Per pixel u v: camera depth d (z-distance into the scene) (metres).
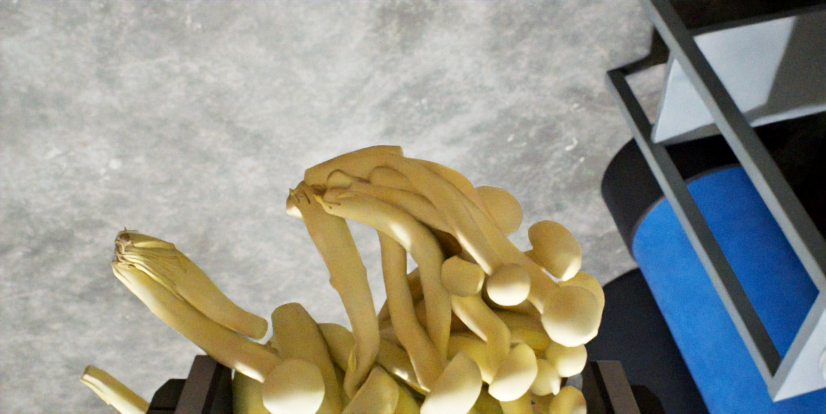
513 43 1.482
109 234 1.584
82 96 1.346
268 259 1.746
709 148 1.661
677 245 1.614
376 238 1.780
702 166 1.642
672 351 1.965
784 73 1.427
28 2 1.205
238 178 1.560
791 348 1.147
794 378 1.182
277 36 1.354
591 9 1.468
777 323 1.454
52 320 1.723
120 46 1.296
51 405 1.939
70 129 1.387
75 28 1.255
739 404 1.457
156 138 1.445
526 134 1.659
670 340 1.981
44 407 1.938
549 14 1.454
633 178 1.719
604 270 2.080
